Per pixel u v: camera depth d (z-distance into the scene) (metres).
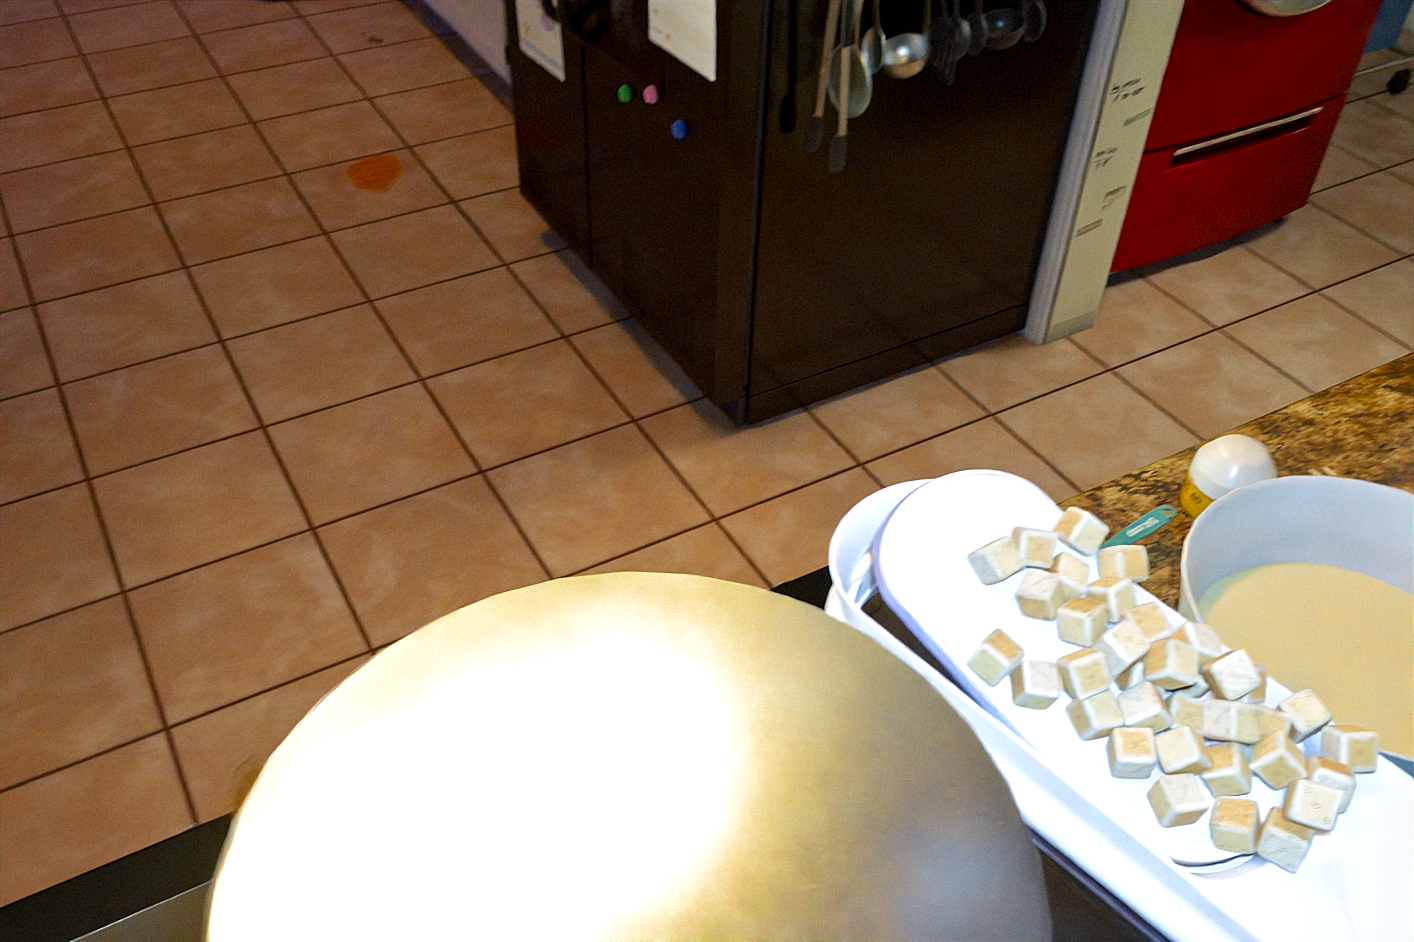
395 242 2.968
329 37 3.824
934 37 2.039
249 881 0.293
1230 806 0.455
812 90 2.052
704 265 2.228
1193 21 2.495
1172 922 0.451
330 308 2.759
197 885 0.731
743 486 2.364
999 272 2.577
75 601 2.105
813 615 0.359
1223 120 2.714
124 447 2.398
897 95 2.152
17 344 2.630
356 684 0.336
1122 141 2.454
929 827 0.309
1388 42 3.594
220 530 2.239
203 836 0.755
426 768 0.317
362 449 2.412
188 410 2.485
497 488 2.341
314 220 3.032
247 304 2.762
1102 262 2.657
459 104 3.513
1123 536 0.926
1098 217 2.558
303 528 2.249
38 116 3.391
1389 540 0.875
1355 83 3.781
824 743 0.326
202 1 4.003
